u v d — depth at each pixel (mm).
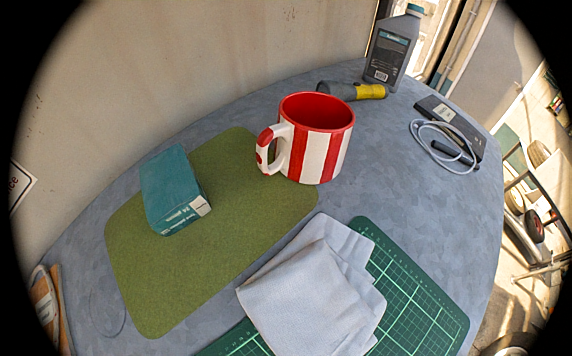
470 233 204
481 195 242
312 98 220
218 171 242
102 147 187
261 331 133
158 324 136
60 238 165
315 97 218
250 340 142
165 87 218
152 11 122
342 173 252
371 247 190
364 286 160
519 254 921
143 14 116
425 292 164
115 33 107
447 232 206
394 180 249
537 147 623
